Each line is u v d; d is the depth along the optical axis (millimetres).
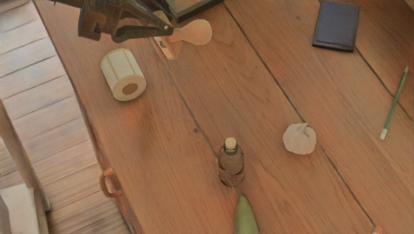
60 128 2096
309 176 1128
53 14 1340
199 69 1253
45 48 2264
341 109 1193
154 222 1097
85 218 1934
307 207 1099
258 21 1306
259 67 1249
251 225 1054
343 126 1175
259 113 1197
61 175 2010
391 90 1210
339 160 1141
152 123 1196
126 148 1172
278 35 1286
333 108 1195
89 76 1256
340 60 1249
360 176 1123
